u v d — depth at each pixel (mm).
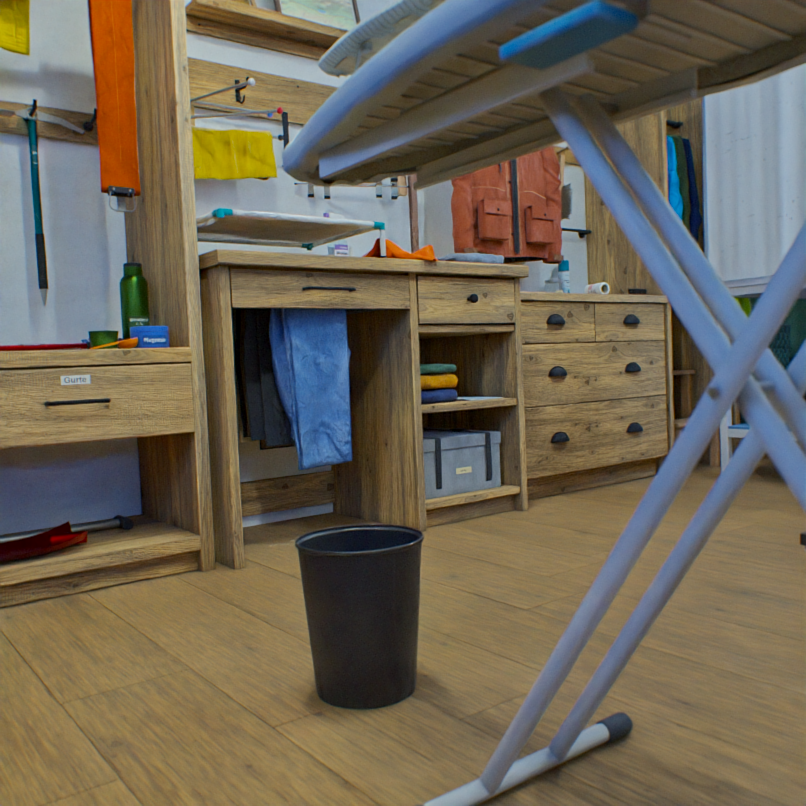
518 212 3359
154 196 2329
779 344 4124
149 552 2126
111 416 2057
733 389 694
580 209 3863
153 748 1178
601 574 818
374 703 1279
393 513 2721
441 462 2730
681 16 805
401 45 836
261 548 2471
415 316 2588
